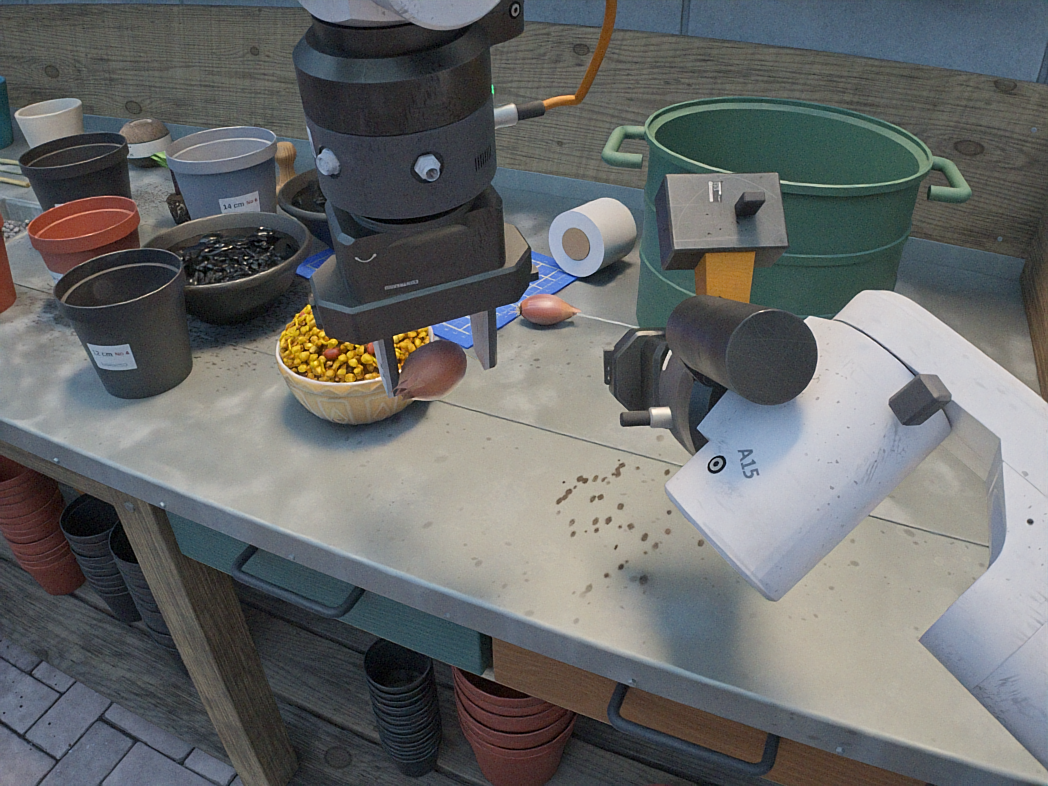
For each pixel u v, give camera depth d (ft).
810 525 0.937
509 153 3.782
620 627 1.732
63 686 4.735
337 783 3.700
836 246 2.175
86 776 4.242
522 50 3.475
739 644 1.692
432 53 1.035
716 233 1.389
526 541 1.946
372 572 1.894
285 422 2.330
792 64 3.058
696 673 1.632
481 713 3.214
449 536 1.957
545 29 3.381
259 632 4.435
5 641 4.989
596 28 3.306
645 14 3.310
